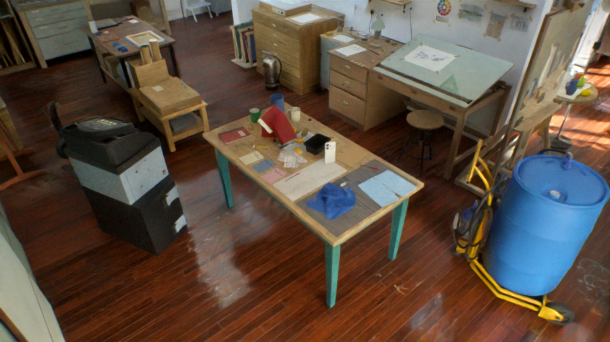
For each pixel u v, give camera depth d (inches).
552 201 89.45
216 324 107.41
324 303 111.73
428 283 116.18
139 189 116.54
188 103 165.54
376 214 96.19
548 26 101.82
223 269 121.61
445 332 104.32
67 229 135.98
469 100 134.93
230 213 140.43
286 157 112.20
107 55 207.54
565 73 135.94
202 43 267.08
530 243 97.39
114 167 107.21
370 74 161.01
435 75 148.15
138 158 112.83
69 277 120.42
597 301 110.52
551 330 104.16
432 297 112.53
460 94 138.66
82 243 130.91
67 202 146.62
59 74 233.46
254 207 142.55
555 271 100.47
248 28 226.39
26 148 170.99
